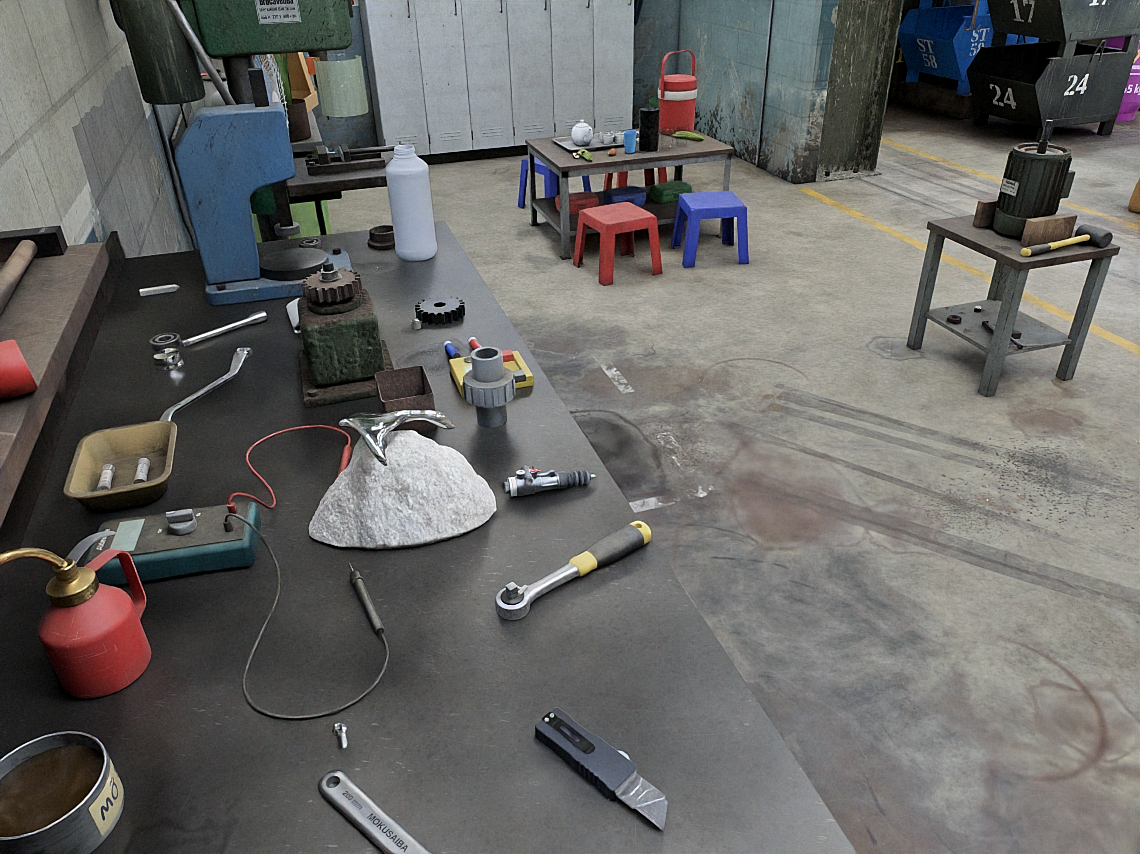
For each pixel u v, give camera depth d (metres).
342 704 0.768
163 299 1.602
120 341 1.446
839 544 2.305
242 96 2.179
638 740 0.727
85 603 0.752
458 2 5.428
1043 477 2.551
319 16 2.111
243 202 1.527
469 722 0.747
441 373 1.318
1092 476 2.549
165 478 1.021
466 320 1.488
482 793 0.687
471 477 0.973
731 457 2.682
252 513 0.961
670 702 0.761
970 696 1.855
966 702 1.842
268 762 0.717
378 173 2.296
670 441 2.771
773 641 2.006
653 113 4.094
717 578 2.199
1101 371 3.112
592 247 4.389
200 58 1.474
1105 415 2.847
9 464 0.601
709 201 4.084
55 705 0.775
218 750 0.728
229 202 1.520
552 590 0.890
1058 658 1.943
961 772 1.694
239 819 0.672
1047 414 2.862
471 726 0.744
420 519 0.944
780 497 2.494
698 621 0.847
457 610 0.868
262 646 0.831
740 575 2.207
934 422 2.834
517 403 1.232
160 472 1.093
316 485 1.065
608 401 3.007
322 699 0.773
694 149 4.232
